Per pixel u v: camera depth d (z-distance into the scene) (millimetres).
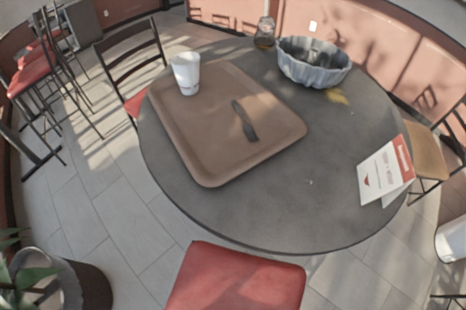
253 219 342
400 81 1492
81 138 1447
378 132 462
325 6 1622
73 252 896
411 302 617
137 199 1133
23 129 1557
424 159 711
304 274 500
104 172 1247
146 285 832
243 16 2205
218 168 405
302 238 315
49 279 484
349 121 486
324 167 402
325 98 543
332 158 415
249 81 562
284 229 328
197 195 372
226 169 401
